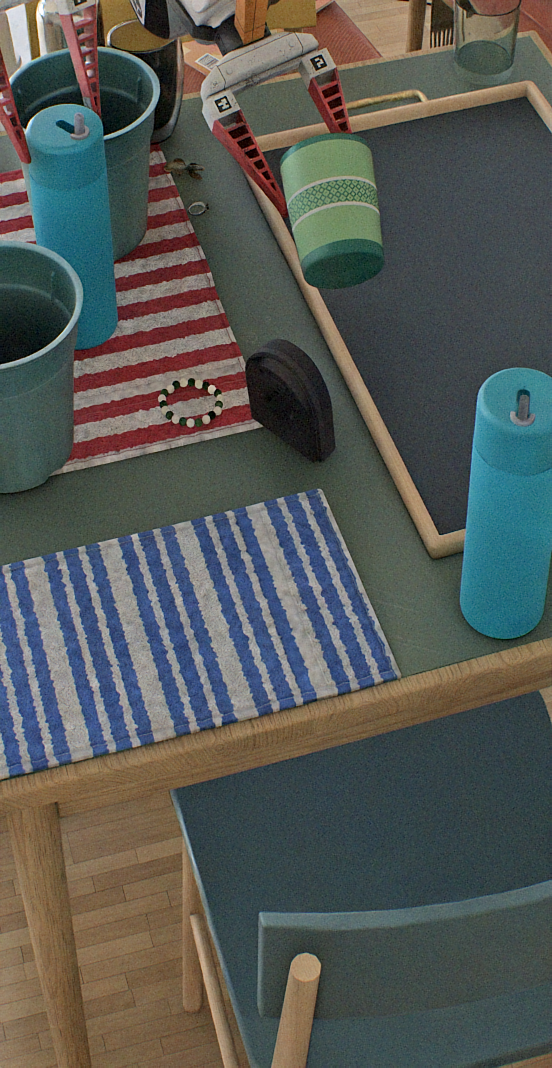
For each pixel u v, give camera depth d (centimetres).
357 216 165.4
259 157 173.8
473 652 151.8
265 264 188.2
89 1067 179.2
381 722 157.5
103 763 144.6
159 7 184.8
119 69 187.4
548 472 141.0
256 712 147.3
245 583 157.1
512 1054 154.5
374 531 161.7
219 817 172.7
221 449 169.3
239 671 150.4
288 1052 135.7
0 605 155.8
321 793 174.4
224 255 189.3
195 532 161.5
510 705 181.3
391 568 158.6
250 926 164.1
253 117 206.8
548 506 143.7
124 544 160.6
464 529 159.1
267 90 210.6
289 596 156.0
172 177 199.1
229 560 159.0
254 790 174.8
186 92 272.7
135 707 147.9
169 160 201.3
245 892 166.7
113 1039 205.8
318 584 156.9
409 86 210.7
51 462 164.9
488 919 125.6
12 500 165.2
